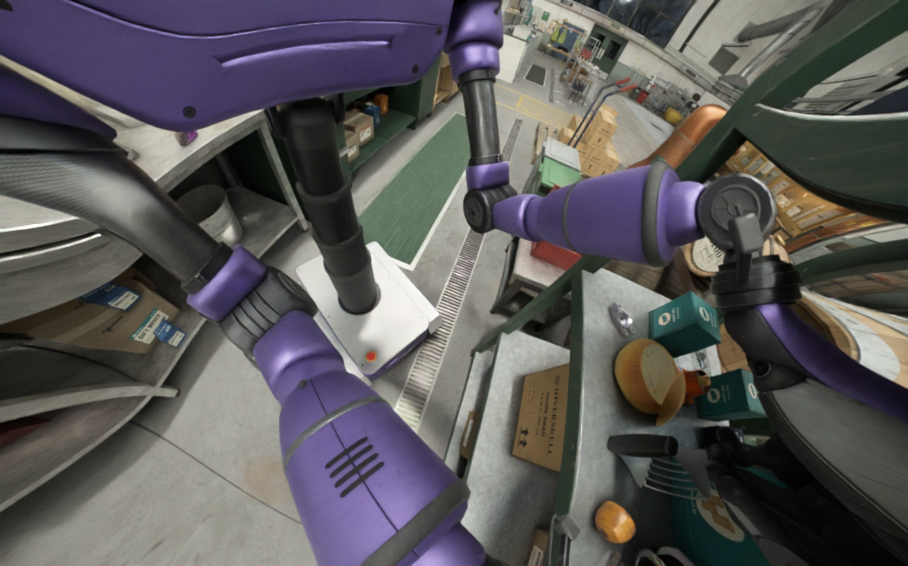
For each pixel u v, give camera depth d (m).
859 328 0.342
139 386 0.610
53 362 0.632
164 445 0.676
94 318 0.593
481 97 0.448
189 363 0.889
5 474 0.525
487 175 0.503
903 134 0.108
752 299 0.161
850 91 4.860
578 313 0.445
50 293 0.406
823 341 0.120
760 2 6.163
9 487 0.516
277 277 0.325
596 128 2.297
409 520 0.125
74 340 0.555
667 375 0.340
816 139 0.130
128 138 0.559
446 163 2.312
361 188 1.842
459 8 0.372
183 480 0.641
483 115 0.463
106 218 0.153
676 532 0.230
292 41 0.220
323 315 0.975
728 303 0.185
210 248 0.246
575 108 4.949
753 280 0.160
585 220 0.310
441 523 0.133
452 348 1.304
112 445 0.645
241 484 0.704
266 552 0.603
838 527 0.136
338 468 0.150
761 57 5.807
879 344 0.331
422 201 1.914
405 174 2.065
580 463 0.283
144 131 0.595
